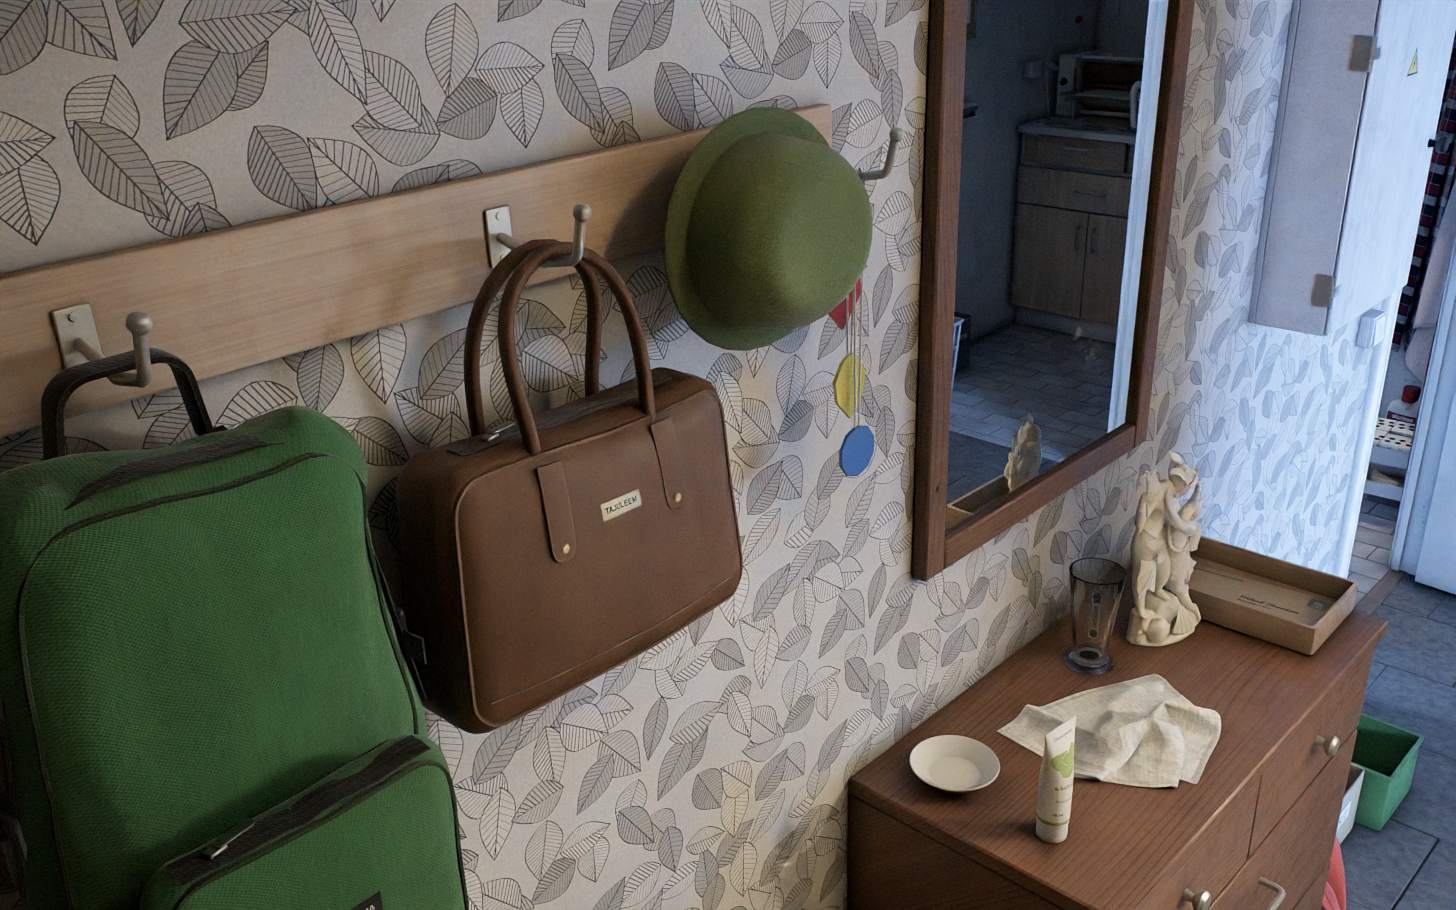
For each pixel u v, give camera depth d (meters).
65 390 0.700
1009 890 1.438
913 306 1.408
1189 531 1.753
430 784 0.788
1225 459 2.222
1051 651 1.814
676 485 1.001
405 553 0.917
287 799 0.758
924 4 1.283
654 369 1.061
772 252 0.991
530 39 0.952
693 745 1.326
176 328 0.798
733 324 1.073
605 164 1.015
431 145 0.915
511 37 0.940
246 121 0.812
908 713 1.640
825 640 1.455
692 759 1.331
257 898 0.713
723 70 1.105
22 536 0.661
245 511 0.735
